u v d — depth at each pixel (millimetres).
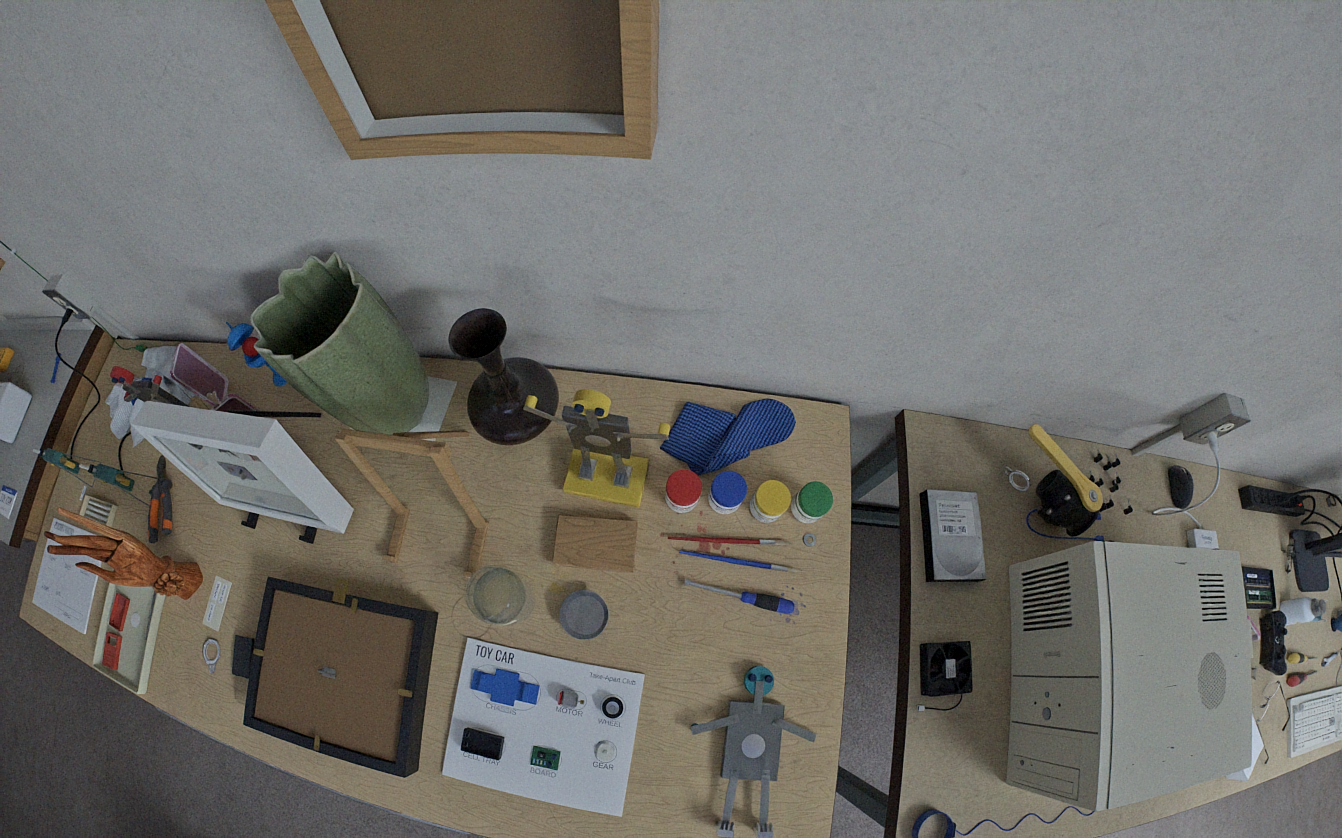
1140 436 766
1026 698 617
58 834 913
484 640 681
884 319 620
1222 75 208
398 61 334
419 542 729
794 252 538
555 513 753
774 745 626
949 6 258
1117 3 206
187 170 438
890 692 1327
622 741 633
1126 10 207
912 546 745
